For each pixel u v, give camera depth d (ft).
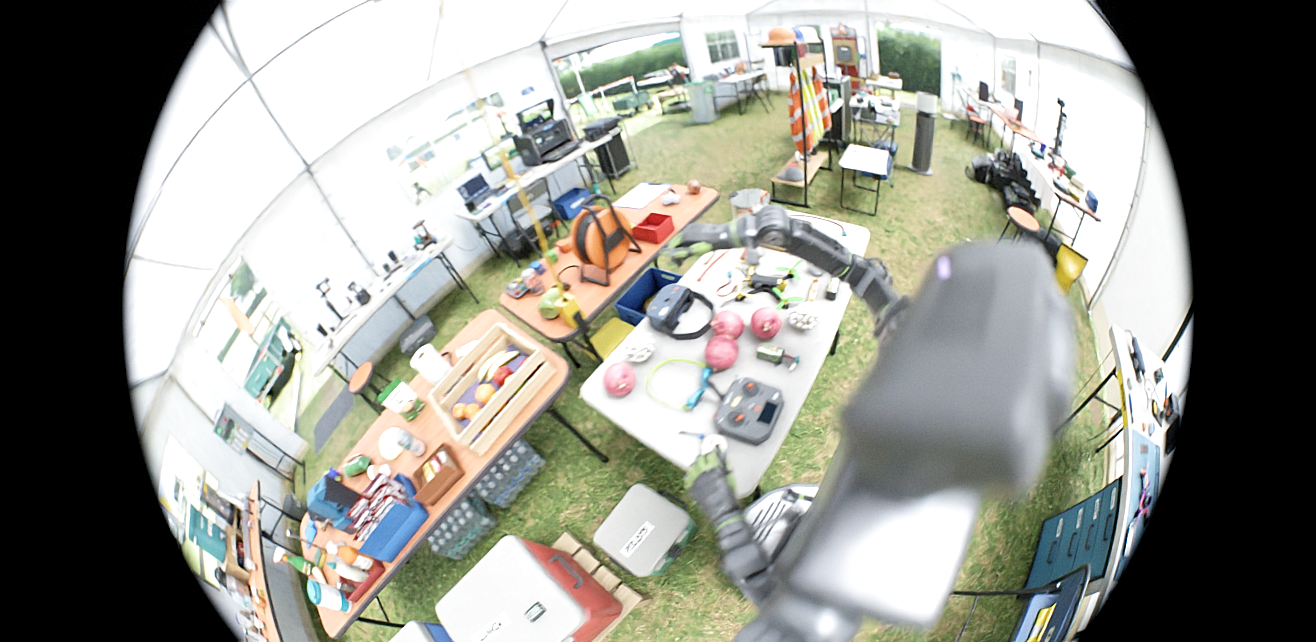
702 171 12.327
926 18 10.401
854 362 5.219
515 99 10.198
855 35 11.679
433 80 7.601
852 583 0.568
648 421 2.887
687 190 5.982
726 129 16.139
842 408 0.460
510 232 12.228
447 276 10.660
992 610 1.310
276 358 9.962
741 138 14.485
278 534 3.402
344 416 7.478
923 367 0.380
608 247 4.157
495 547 2.408
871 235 7.439
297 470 6.028
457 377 3.510
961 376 0.312
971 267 0.455
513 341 3.861
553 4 7.671
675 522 3.368
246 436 3.833
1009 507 2.322
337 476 2.821
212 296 2.994
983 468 0.242
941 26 9.997
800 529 1.041
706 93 16.158
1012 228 6.059
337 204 6.593
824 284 3.505
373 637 2.399
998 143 10.350
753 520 3.288
